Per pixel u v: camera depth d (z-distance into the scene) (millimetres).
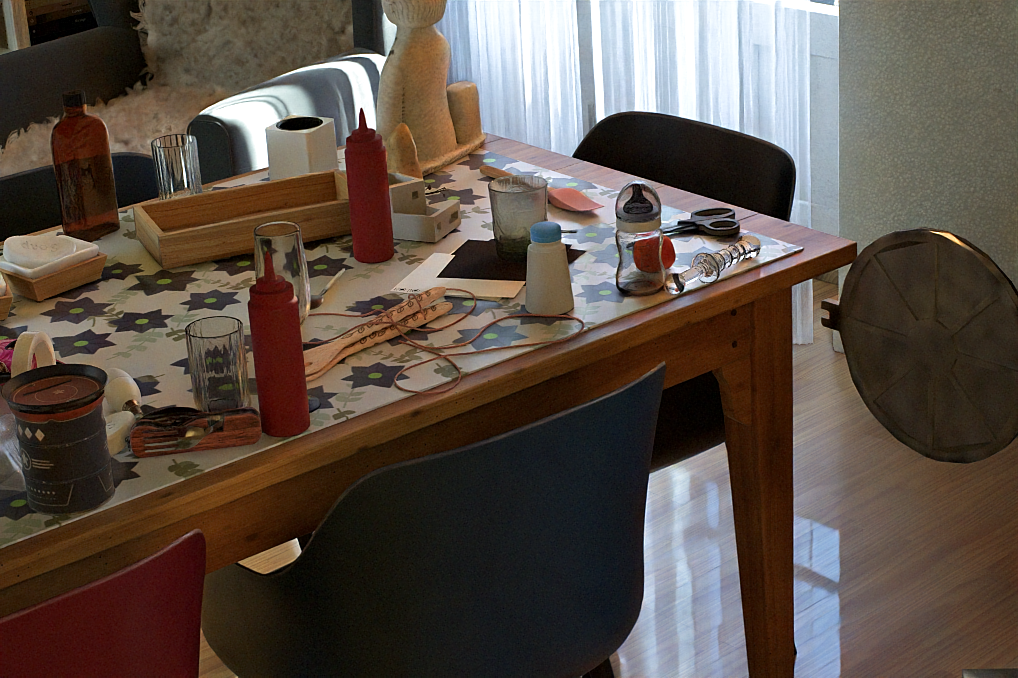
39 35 5020
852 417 4170
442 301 2747
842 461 3992
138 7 4898
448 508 2283
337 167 3233
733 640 3414
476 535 2321
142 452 2352
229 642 2531
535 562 2395
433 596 2334
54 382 2258
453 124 3327
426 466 2243
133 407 2441
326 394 2490
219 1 4780
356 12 4506
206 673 3414
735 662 3351
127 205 3342
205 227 2913
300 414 2381
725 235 2912
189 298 2811
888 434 4089
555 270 2662
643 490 2513
